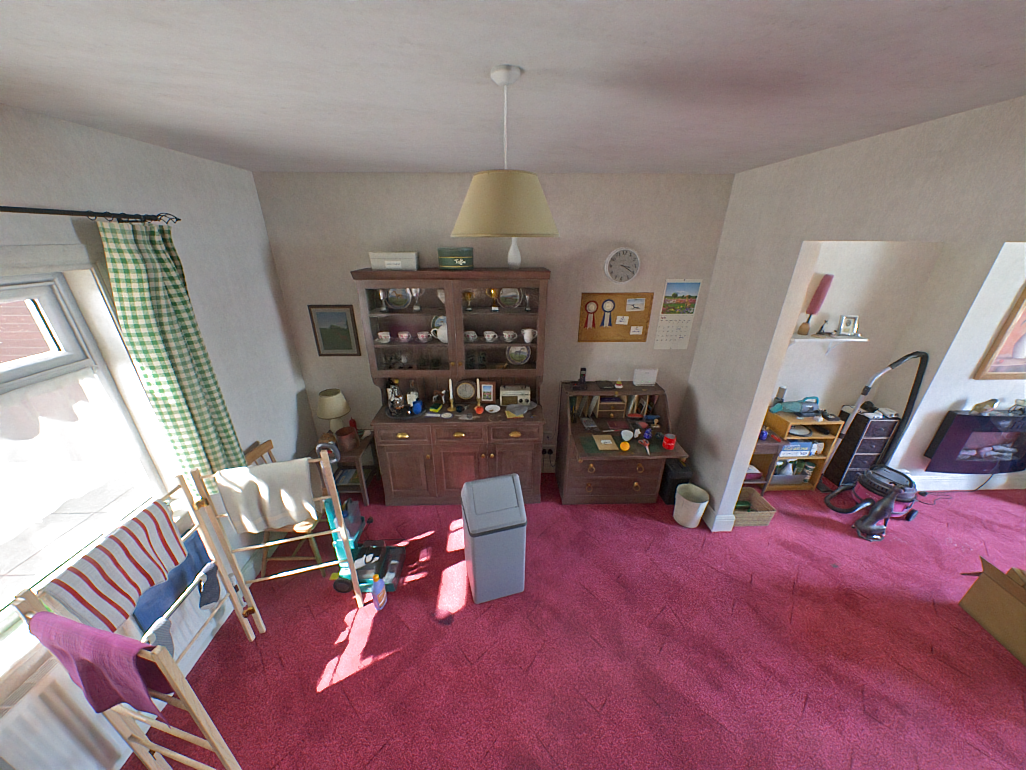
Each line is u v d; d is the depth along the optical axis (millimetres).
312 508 1859
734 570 2500
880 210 1581
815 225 1904
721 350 2712
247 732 1679
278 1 695
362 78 1029
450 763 1580
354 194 2533
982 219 1250
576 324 2954
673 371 3146
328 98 1177
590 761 1586
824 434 3086
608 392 2909
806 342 3068
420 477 2984
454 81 1048
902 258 2805
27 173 1282
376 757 1598
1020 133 1157
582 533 2812
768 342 2241
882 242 2753
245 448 2375
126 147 1627
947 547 2687
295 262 2706
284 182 2493
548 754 1608
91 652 976
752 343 2382
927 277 2869
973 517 2976
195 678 1885
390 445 2849
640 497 3108
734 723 1711
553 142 1715
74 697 1335
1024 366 2799
